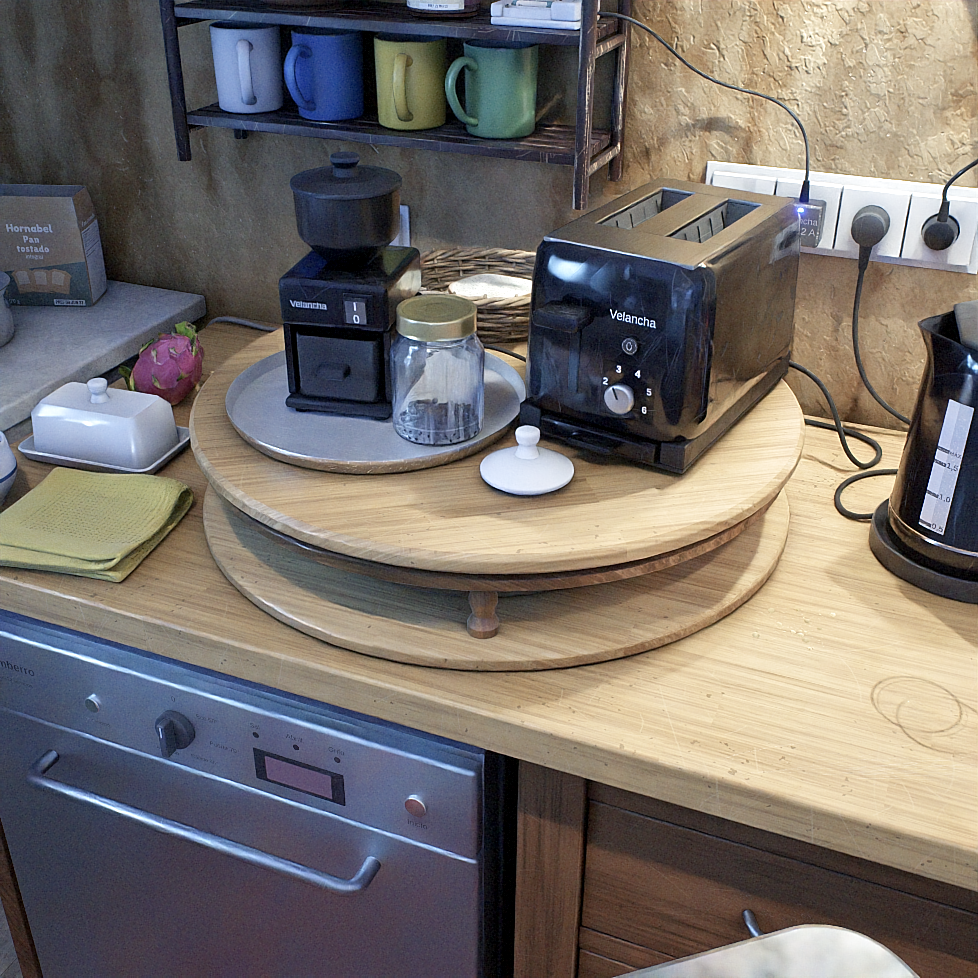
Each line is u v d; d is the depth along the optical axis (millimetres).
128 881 1314
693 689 974
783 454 1082
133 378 1404
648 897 1034
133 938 1365
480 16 1295
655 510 994
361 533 961
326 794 1105
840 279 1338
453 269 1406
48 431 1293
